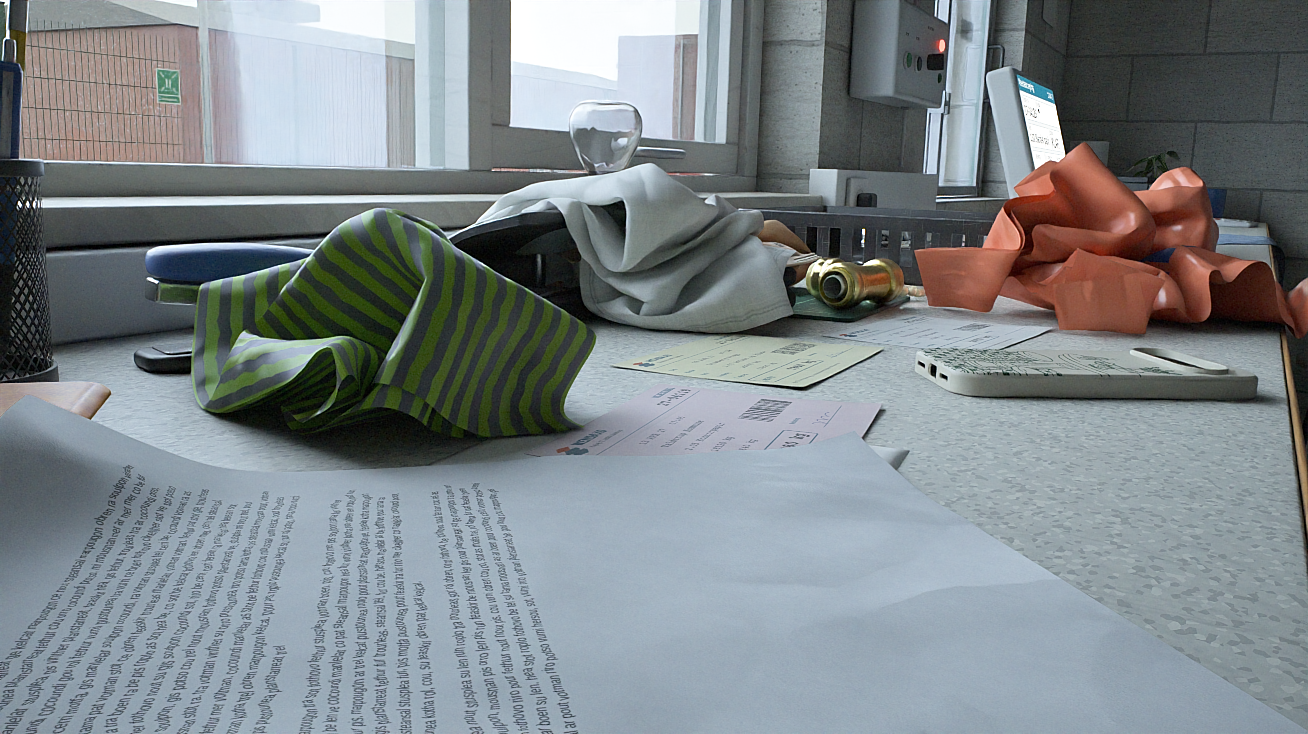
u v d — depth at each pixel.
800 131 1.672
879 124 1.907
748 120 1.665
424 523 0.309
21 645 0.227
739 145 1.675
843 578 0.277
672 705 0.209
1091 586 0.280
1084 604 0.266
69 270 0.580
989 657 0.235
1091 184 0.817
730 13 1.600
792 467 0.376
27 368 0.451
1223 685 0.225
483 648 0.231
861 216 1.053
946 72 2.566
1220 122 3.319
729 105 1.628
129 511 0.298
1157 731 0.205
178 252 0.514
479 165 1.106
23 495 0.285
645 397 0.487
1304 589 0.282
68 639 0.230
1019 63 2.916
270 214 0.722
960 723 0.206
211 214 0.681
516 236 0.746
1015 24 2.906
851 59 1.731
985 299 0.831
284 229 0.734
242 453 0.381
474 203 0.908
